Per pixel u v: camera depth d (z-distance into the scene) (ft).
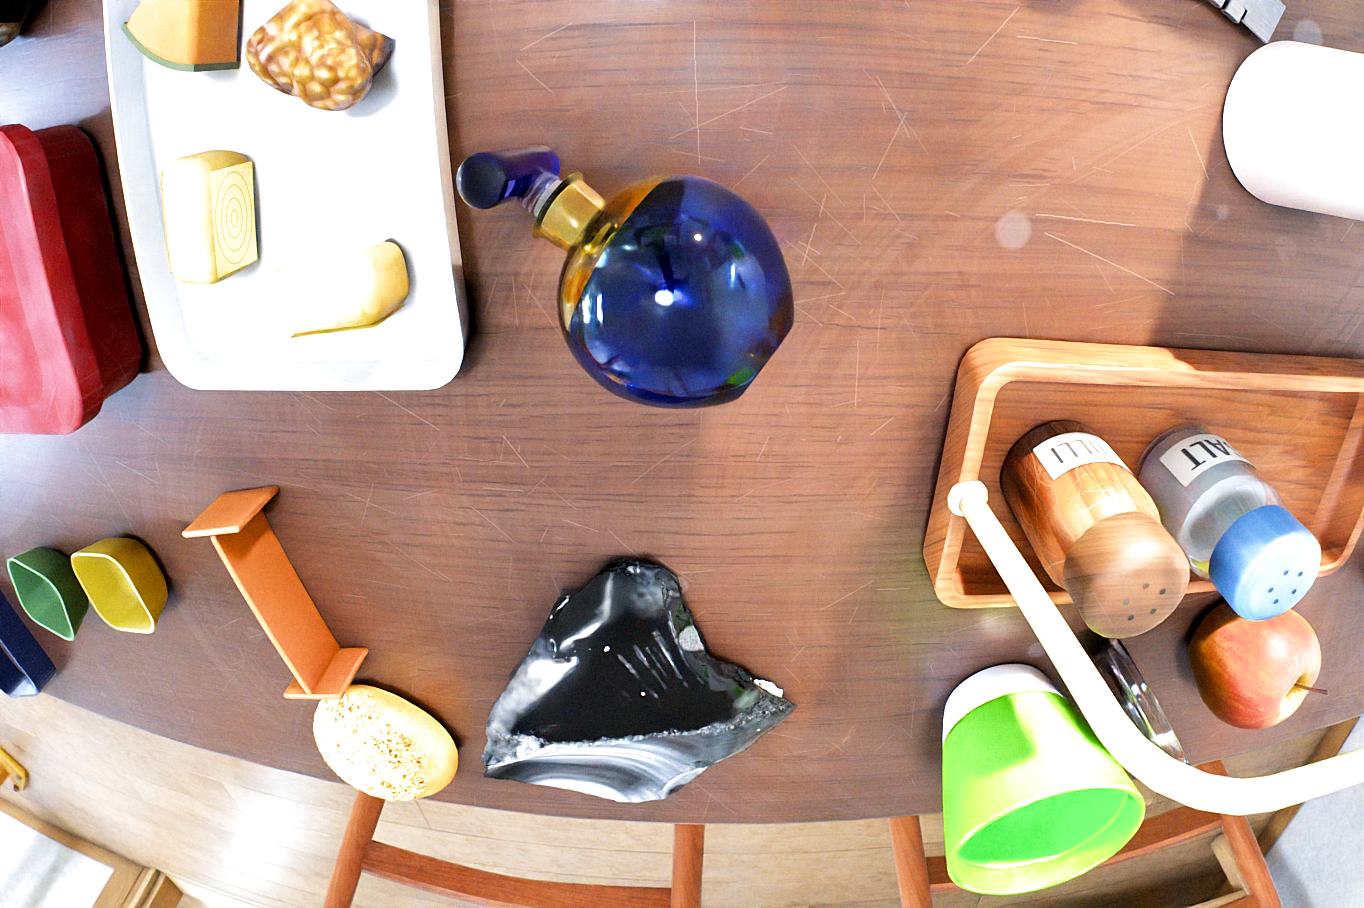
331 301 0.648
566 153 0.731
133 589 0.883
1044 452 0.779
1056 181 0.766
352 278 0.644
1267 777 0.391
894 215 0.770
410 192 0.722
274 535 0.865
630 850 4.789
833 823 4.735
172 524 0.860
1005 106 0.737
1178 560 0.603
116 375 0.704
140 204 0.653
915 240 0.780
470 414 0.820
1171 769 0.408
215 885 5.378
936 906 5.353
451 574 0.895
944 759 0.898
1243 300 0.824
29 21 0.607
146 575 0.834
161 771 4.597
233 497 0.820
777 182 0.753
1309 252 0.808
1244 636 0.873
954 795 0.806
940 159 0.753
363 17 0.658
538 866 4.879
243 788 4.604
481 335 0.789
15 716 4.485
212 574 0.891
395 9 0.658
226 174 0.637
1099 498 0.677
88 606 0.891
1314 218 0.793
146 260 0.668
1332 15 0.709
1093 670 0.509
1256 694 0.820
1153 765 0.416
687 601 0.921
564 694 0.830
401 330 0.771
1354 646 1.081
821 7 0.697
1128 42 0.718
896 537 0.903
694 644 0.914
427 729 0.936
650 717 0.872
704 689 0.906
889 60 0.717
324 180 0.710
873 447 0.858
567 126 0.722
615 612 0.863
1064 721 0.835
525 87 0.706
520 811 1.080
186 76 0.655
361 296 0.651
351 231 0.731
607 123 0.723
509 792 1.059
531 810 1.077
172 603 0.912
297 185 0.709
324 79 0.579
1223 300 0.822
